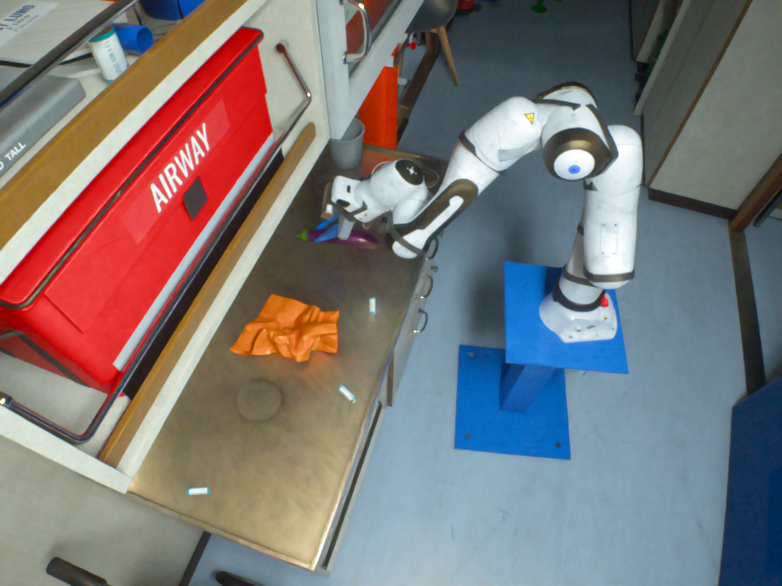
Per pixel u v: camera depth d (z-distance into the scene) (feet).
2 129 1.174
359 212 3.604
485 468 5.828
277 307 3.970
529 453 5.889
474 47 11.285
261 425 3.462
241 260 2.175
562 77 10.632
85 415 1.753
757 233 8.060
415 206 3.514
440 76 10.544
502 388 6.212
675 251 7.794
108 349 1.589
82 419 1.744
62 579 2.496
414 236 3.375
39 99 1.246
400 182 3.344
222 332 3.890
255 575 5.130
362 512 5.532
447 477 5.766
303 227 4.530
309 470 3.287
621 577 5.114
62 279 1.294
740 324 6.997
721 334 6.900
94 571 3.361
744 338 6.850
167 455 3.323
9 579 2.547
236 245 2.114
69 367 1.612
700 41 6.969
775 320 7.041
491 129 2.865
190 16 1.443
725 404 6.276
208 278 2.005
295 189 2.469
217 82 1.744
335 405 3.556
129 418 1.661
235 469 3.281
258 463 3.307
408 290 4.096
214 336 3.869
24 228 1.072
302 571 5.165
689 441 5.994
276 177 2.349
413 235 3.371
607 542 5.330
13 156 1.171
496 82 10.449
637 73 10.585
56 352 1.486
